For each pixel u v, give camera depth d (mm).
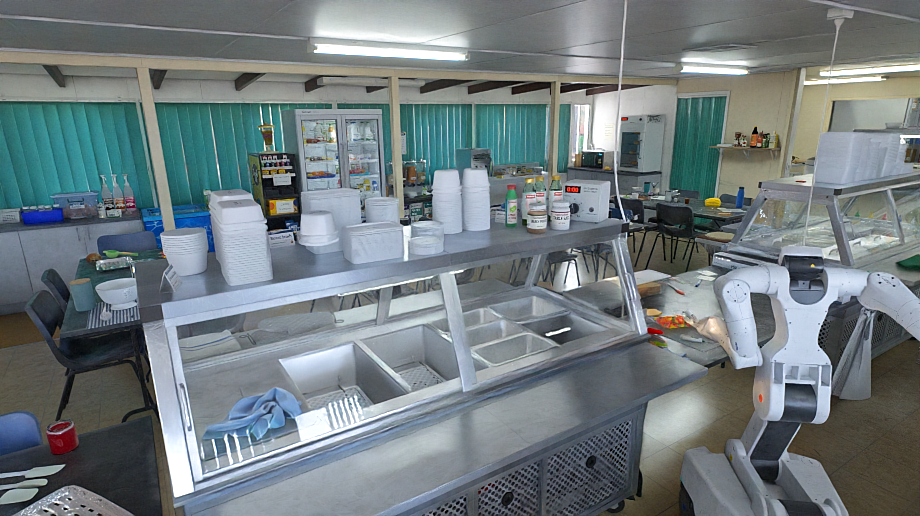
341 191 1803
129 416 3050
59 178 5527
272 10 2610
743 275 1856
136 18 2796
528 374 1860
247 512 1260
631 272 2192
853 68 6882
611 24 3138
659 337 2562
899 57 5543
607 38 3714
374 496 1306
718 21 3107
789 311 1840
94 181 5705
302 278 1471
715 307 2948
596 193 2120
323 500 1295
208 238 5786
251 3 2449
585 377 1879
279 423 1552
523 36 3555
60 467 1658
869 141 3375
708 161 7844
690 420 3163
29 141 5345
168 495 2596
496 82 7422
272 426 1546
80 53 4111
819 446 2910
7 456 1729
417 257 1675
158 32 3241
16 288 5015
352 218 1768
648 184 6991
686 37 3742
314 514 1250
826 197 3187
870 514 2423
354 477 1375
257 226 1415
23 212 5110
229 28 3118
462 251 1748
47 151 5438
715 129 7692
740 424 3118
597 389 1797
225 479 1331
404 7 2570
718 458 2226
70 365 2963
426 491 1320
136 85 5779
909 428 3070
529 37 3605
